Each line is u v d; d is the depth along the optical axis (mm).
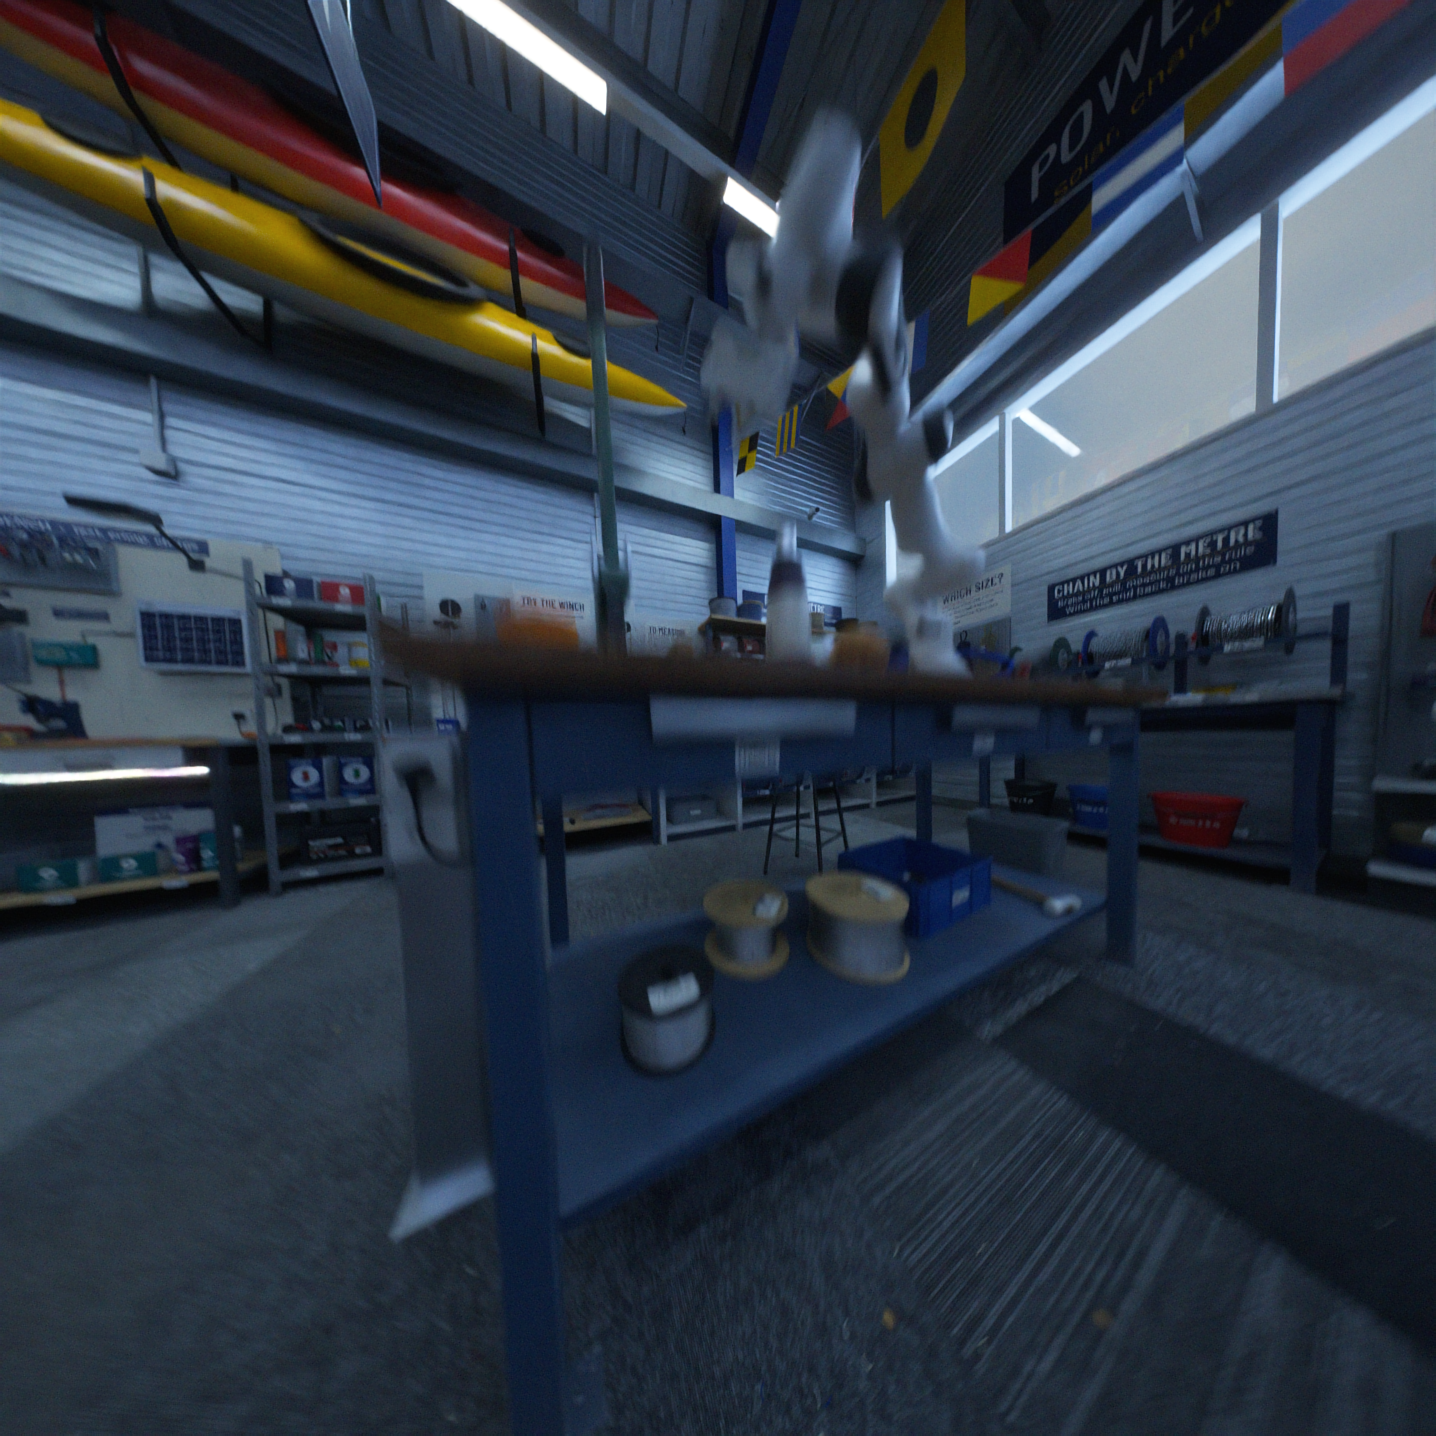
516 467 2560
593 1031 617
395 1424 356
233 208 1593
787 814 2755
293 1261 472
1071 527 2376
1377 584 1492
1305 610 1634
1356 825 1549
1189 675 1952
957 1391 364
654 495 2913
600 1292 437
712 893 894
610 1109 486
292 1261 472
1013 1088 667
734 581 3272
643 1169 419
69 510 1765
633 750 354
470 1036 545
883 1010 642
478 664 259
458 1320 419
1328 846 1558
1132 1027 792
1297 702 1362
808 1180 540
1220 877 1533
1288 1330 393
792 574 531
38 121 1394
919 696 561
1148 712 1719
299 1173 571
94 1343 412
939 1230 481
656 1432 347
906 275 3402
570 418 2770
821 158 408
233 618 1782
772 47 2241
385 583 2311
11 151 1373
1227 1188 514
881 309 479
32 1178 576
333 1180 560
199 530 1952
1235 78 1707
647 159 2794
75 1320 429
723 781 400
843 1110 638
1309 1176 524
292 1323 421
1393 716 1437
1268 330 1697
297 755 1981
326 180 1741
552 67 1636
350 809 2251
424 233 1925
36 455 1720
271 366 1947
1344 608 1441
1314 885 1352
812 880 906
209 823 1754
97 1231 509
